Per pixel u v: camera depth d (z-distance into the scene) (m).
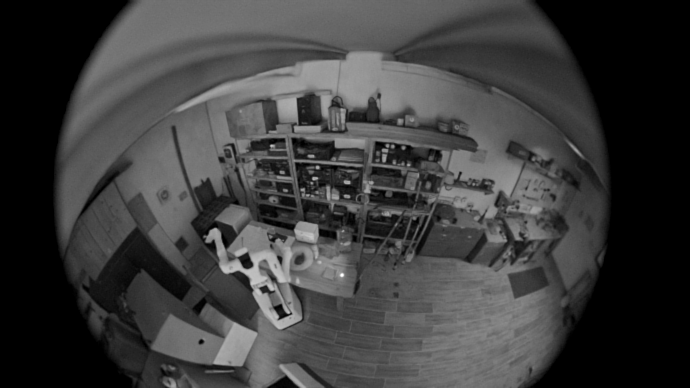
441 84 1.415
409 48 0.642
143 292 0.505
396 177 2.107
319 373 1.128
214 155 2.947
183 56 0.150
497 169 1.667
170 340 0.387
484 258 1.980
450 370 0.804
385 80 1.623
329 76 1.762
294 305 1.688
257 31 0.266
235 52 0.305
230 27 0.172
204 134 2.560
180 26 0.069
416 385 0.794
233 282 1.683
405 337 1.444
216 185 3.131
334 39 0.626
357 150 2.259
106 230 0.503
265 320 1.717
